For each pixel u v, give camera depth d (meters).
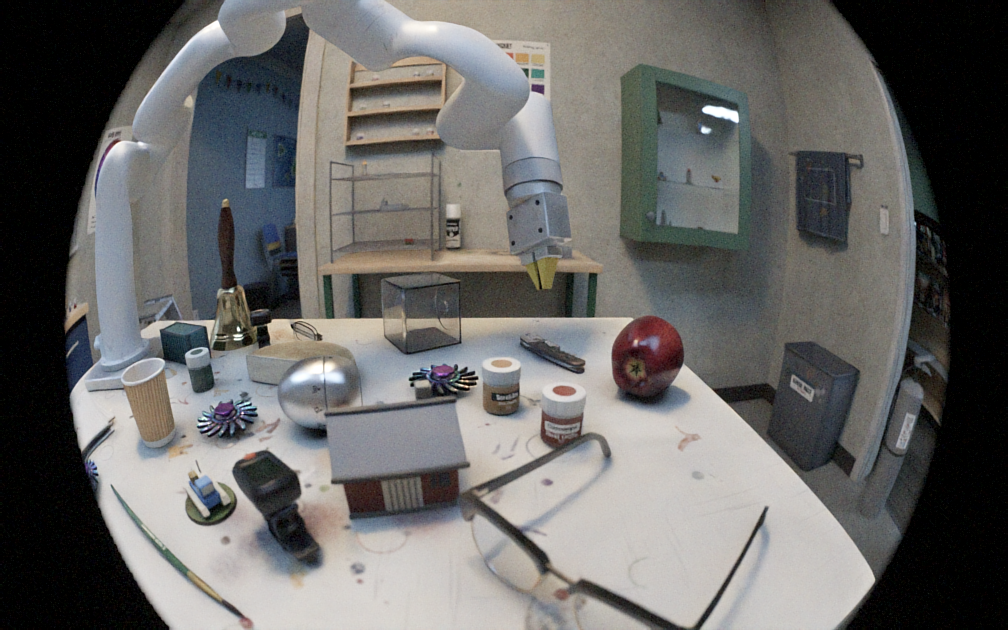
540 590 0.182
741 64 1.736
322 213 1.848
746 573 0.170
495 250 1.891
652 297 2.081
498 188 1.886
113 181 0.267
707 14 1.642
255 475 0.180
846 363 1.490
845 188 1.386
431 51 0.374
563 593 0.180
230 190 3.015
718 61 1.734
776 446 1.775
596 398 0.394
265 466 0.191
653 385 0.364
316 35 1.556
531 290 2.028
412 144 1.798
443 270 1.513
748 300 2.128
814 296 1.815
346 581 0.176
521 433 0.334
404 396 0.390
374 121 1.749
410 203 1.874
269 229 3.868
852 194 1.374
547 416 0.310
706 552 0.195
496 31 1.663
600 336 0.570
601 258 2.008
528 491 0.264
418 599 0.173
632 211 1.783
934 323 1.593
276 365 0.385
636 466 0.287
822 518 0.191
